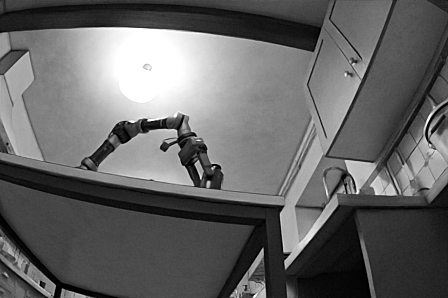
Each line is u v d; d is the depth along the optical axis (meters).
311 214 2.733
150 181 0.546
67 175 0.510
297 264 0.953
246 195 0.567
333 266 0.995
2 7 1.620
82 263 0.873
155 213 0.535
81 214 0.614
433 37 0.953
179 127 0.955
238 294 4.050
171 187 0.546
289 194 2.988
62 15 1.716
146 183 0.541
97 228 0.659
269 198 0.571
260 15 1.932
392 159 1.318
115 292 1.120
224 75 2.307
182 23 1.858
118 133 1.084
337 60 1.404
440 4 0.913
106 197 0.508
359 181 1.645
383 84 1.150
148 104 2.502
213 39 2.082
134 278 0.926
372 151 1.448
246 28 1.889
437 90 0.991
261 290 1.299
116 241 0.704
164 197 0.538
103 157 1.042
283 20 1.937
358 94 1.196
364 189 0.783
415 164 1.123
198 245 0.694
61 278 1.093
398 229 0.660
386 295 0.515
